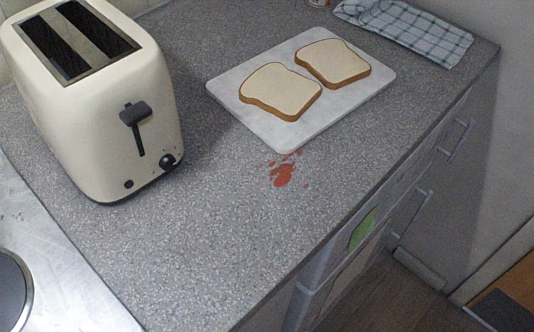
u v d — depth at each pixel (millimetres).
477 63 758
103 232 550
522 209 975
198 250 532
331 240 622
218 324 474
